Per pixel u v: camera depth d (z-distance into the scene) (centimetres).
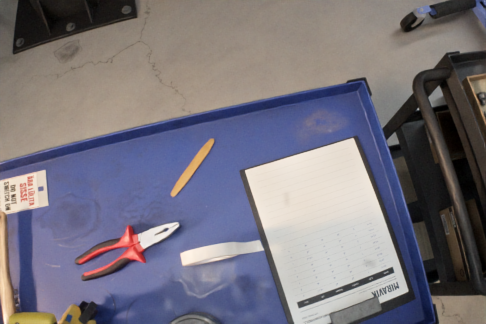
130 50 174.8
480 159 71.1
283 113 75.4
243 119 75.0
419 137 107.4
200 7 181.5
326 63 173.3
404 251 68.2
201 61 173.1
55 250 67.8
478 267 63.5
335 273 66.9
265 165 72.2
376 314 64.8
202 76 171.0
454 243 95.1
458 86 73.4
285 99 73.4
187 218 69.8
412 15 168.2
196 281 66.8
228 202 70.7
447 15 183.4
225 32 177.4
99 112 166.2
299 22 179.4
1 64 174.0
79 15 178.7
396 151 141.0
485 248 91.8
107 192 71.0
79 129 164.0
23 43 174.8
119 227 69.2
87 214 69.8
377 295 65.7
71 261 67.3
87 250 68.0
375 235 68.7
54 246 68.0
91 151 73.2
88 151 73.1
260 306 65.7
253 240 68.8
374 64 173.6
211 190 71.2
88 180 71.6
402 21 172.4
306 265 67.3
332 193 70.8
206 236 69.0
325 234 68.8
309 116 75.3
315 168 72.1
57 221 69.3
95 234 68.8
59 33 175.9
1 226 64.9
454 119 84.0
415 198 131.5
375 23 180.1
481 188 78.2
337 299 65.6
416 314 64.9
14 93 169.2
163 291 66.2
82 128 164.2
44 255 67.5
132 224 69.4
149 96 168.3
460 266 93.2
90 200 70.5
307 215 69.7
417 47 176.8
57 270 66.8
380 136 71.2
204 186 71.4
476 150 71.9
